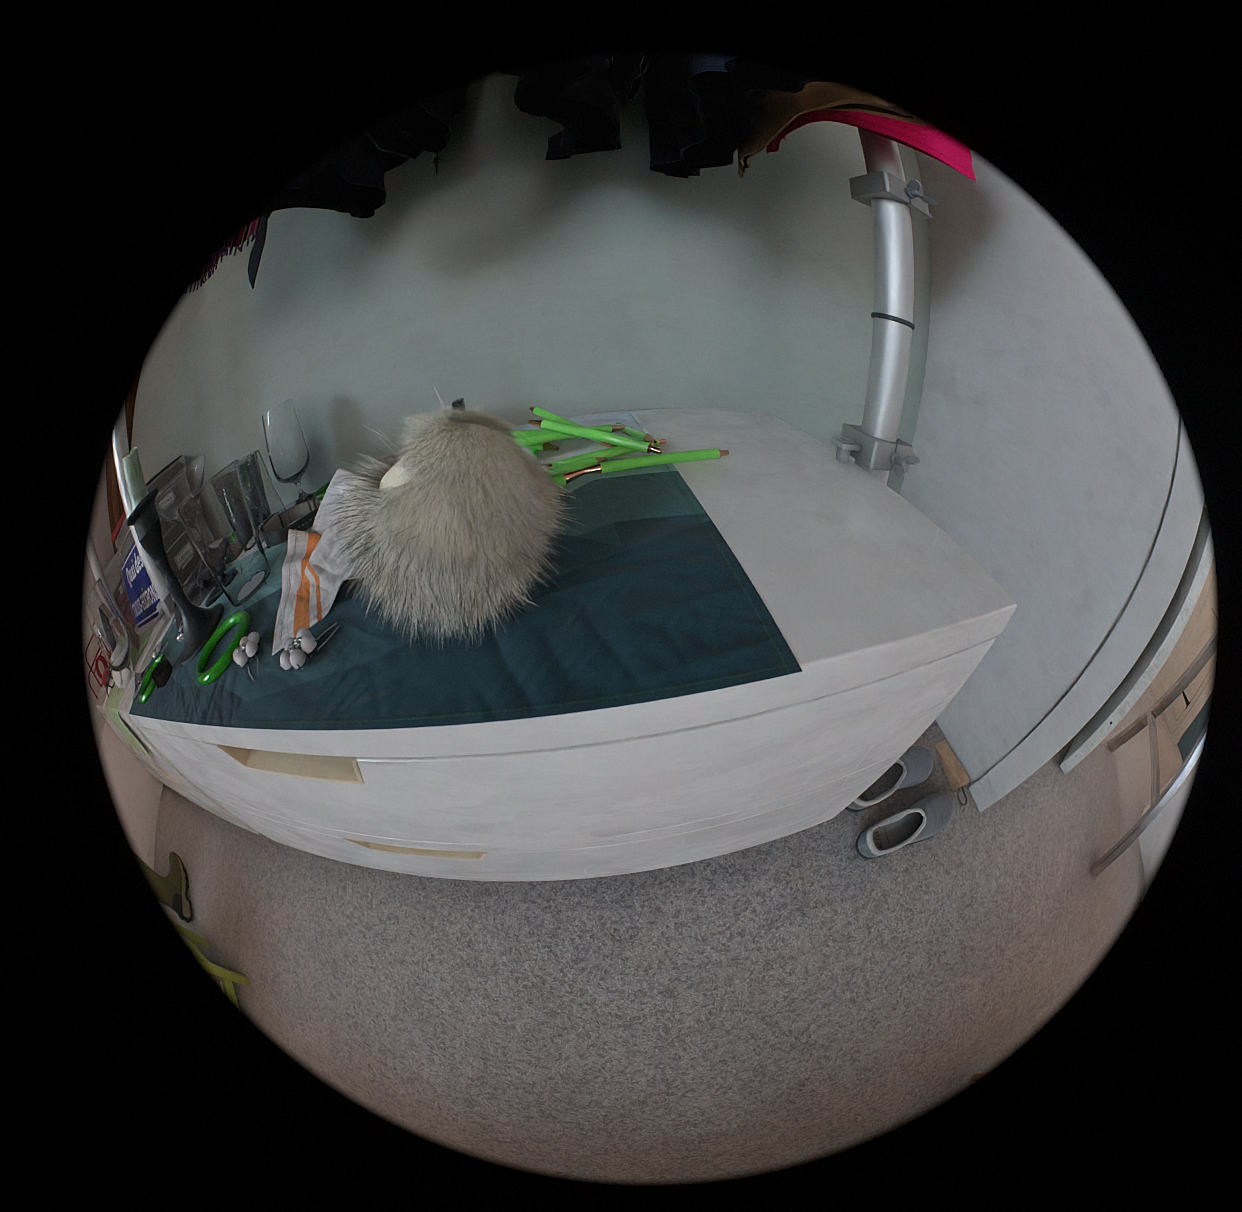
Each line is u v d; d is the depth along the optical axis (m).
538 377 0.489
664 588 0.191
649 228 0.334
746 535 0.230
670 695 0.144
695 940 0.442
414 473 0.119
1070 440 0.237
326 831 0.253
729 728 0.178
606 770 0.186
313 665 0.153
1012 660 0.470
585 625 0.173
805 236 0.340
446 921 0.433
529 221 0.290
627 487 0.285
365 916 0.390
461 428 0.135
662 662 0.156
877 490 0.299
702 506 0.258
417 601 0.139
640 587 0.193
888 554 0.217
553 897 0.500
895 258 0.171
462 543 0.136
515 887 0.508
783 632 0.168
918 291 0.389
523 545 0.157
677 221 0.327
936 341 0.451
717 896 0.501
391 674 0.151
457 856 0.305
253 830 0.335
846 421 0.614
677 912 0.483
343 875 0.443
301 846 0.340
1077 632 0.302
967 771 0.580
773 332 0.483
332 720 0.128
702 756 0.195
